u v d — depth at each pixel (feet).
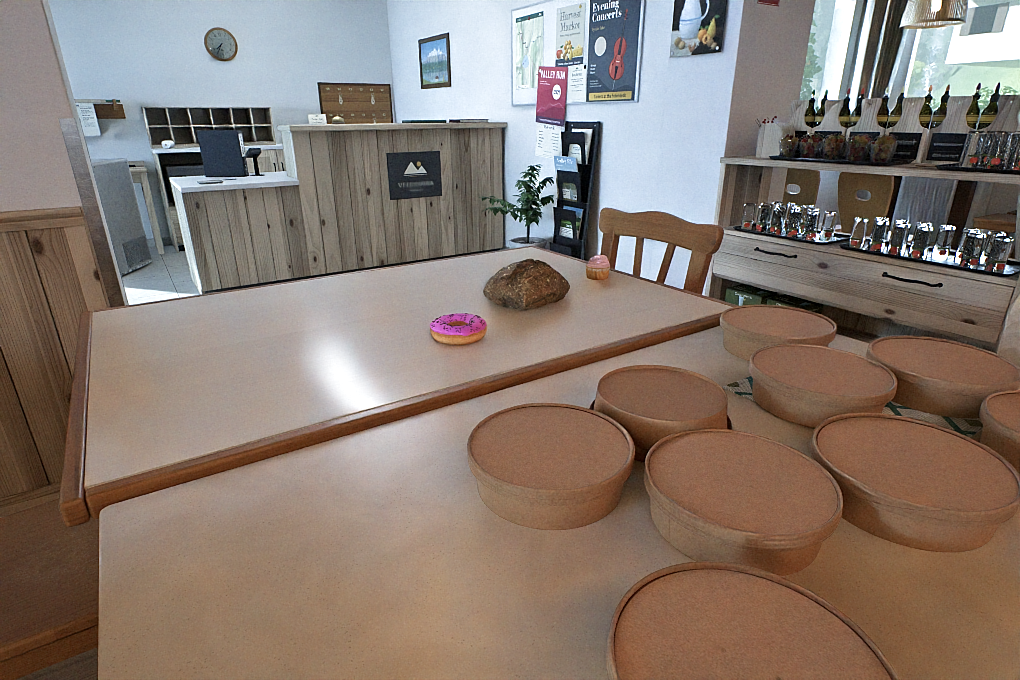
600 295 4.339
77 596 2.952
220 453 2.334
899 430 2.190
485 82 15.817
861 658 1.285
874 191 10.696
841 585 1.713
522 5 13.832
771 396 2.646
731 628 1.362
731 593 1.462
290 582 1.740
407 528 1.964
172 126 16.834
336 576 1.761
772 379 2.595
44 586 3.017
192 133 17.287
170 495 2.146
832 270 8.692
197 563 1.817
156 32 16.640
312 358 3.245
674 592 1.466
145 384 2.943
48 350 5.485
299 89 19.129
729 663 1.275
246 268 13.002
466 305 4.133
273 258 13.262
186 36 17.049
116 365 3.173
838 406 2.449
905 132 8.415
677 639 1.335
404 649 1.518
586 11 12.088
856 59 17.382
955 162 7.994
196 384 2.939
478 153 15.282
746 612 1.406
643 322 3.768
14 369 5.386
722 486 1.882
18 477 5.669
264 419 2.593
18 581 3.050
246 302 4.238
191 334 3.619
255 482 2.218
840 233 9.696
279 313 3.995
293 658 1.495
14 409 5.482
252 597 1.687
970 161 7.351
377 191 14.112
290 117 19.239
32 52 4.833
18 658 2.735
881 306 8.217
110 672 1.461
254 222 12.799
